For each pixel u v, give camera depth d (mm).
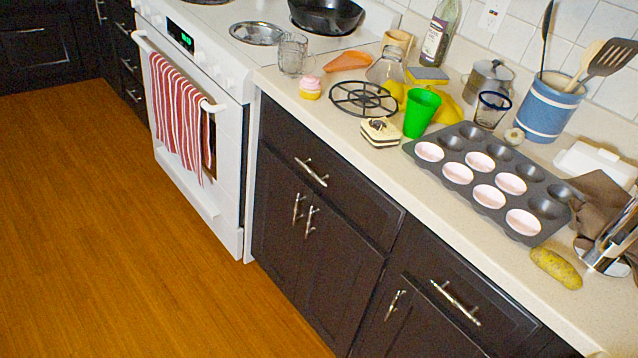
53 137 2231
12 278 1610
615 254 790
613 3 1032
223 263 1809
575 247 832
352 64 1297
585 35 1097
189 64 1413
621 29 1036
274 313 1672
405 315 1069
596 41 1045
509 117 1213
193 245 1854
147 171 2151
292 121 1162
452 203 893
